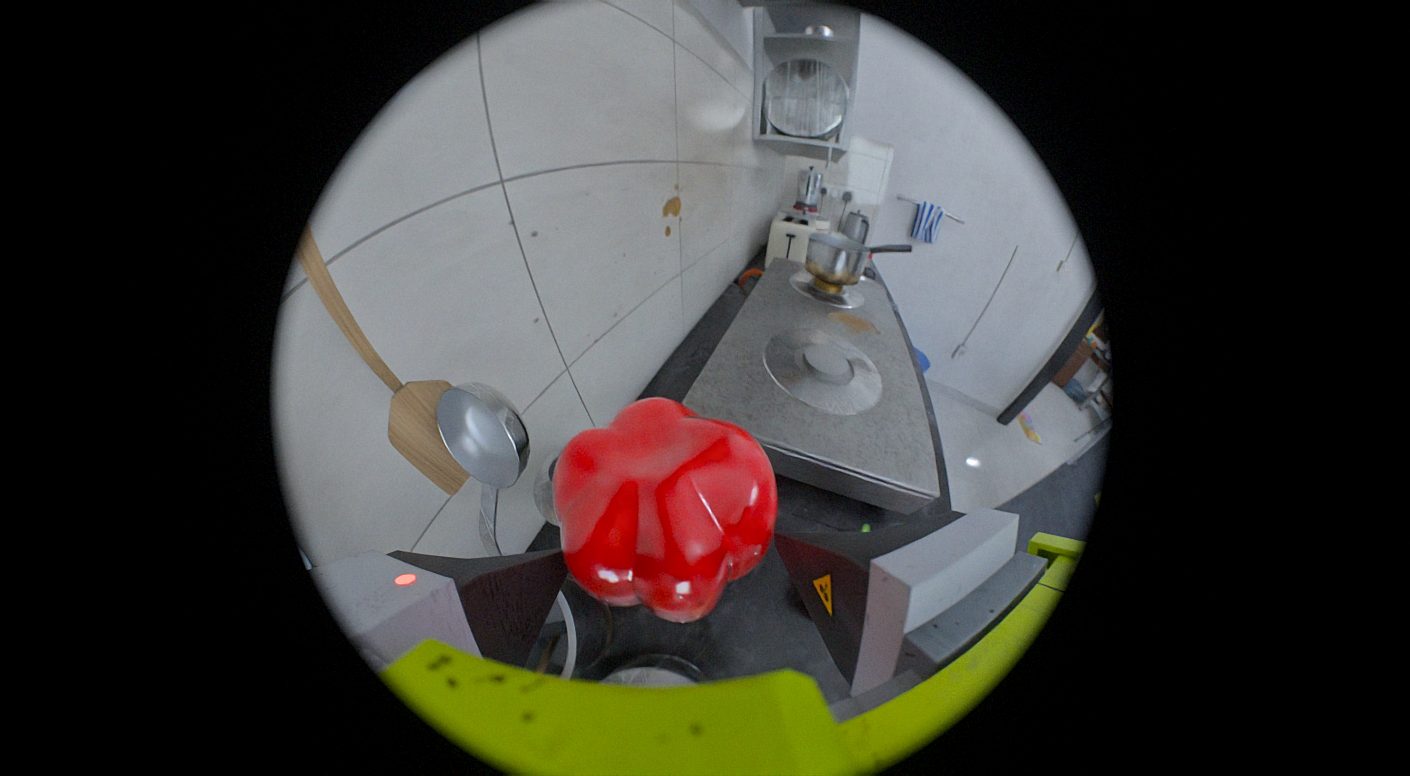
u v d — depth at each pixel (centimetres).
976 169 58.5
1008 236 68.1
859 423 29.2
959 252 93.5
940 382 151.3
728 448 8.5
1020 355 99.5
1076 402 134.3
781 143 57.6
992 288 91.8
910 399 31.6
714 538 6.9
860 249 49.5
